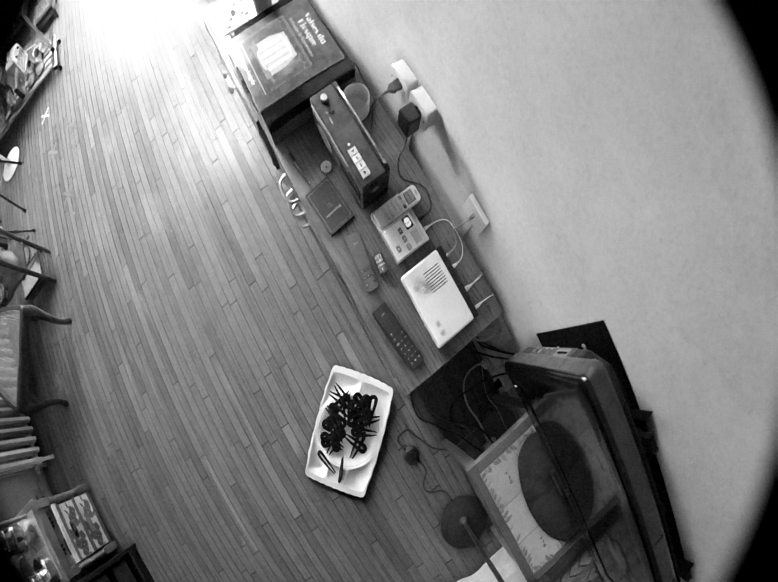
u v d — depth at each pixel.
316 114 1.100
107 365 1.680
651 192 0.447
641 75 0.363
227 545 1.602
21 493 1.307
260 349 1.715
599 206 0.581
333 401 1.674
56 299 1.708
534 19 0.489
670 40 0.289
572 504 1.066
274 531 1.620
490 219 1.020
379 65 1.144
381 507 1.648
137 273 1.738
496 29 0.585
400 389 1.710
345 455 1.656
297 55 1.149
